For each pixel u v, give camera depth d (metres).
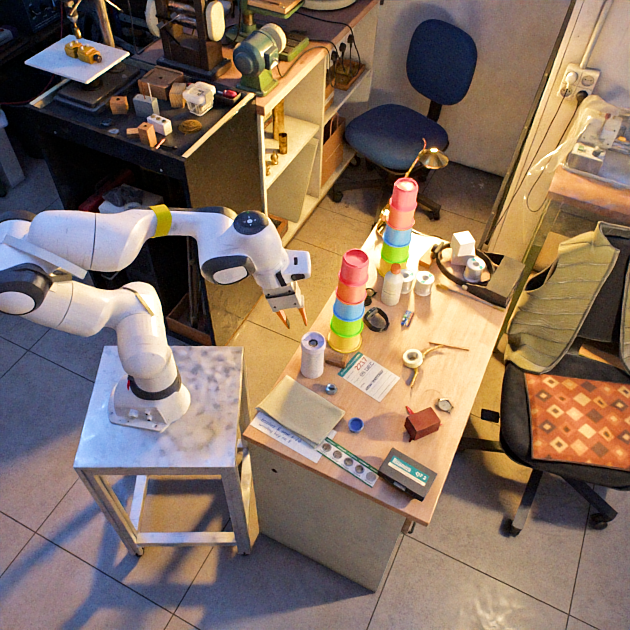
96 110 1.997
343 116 3.373
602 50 2.023
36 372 2.555
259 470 1.713
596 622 1.985
